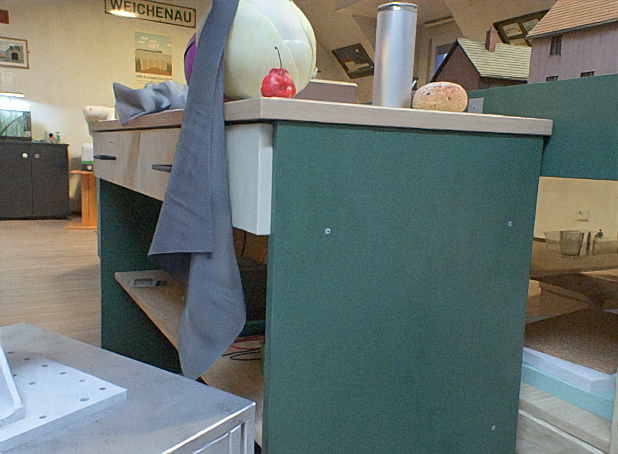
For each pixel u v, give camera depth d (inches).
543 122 31.00
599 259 90.65
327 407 26.98
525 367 39.56
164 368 71.40
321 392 26.70
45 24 215.86
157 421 22.00
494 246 30.83
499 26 186.59
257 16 26.59
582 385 36.16
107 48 226.84
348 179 25.76
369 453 28.62
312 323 25.92
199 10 241.79
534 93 32.56
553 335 43.46
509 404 33.15
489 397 32.28
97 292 111.44
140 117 42.00
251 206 24.89
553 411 35.46
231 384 36.28
